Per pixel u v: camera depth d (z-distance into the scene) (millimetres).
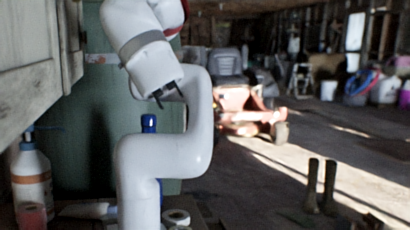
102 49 1160
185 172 682
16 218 1000
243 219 2998
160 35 583
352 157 4501
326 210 3071
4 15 359
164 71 572
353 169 4100
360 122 6287
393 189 3569
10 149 1291
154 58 576
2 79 321
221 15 18605
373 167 4157
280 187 3627
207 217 3069
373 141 5117
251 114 4849
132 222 712
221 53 5813
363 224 2905
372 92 7611
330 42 12553
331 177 3109
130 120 1211
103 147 1216
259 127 5323
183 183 3749
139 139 692
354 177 3870
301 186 3648
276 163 4314
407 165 4214
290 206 3222
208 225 1813
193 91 775
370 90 7779
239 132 5149
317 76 10029
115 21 580
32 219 892
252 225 2902
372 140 5468
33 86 429
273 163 4315
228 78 5537
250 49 19557
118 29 579
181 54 1352
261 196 3426
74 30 883
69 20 804
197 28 18635
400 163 4280
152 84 574
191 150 674
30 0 465
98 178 1245
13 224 1005
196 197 3415
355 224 2671
